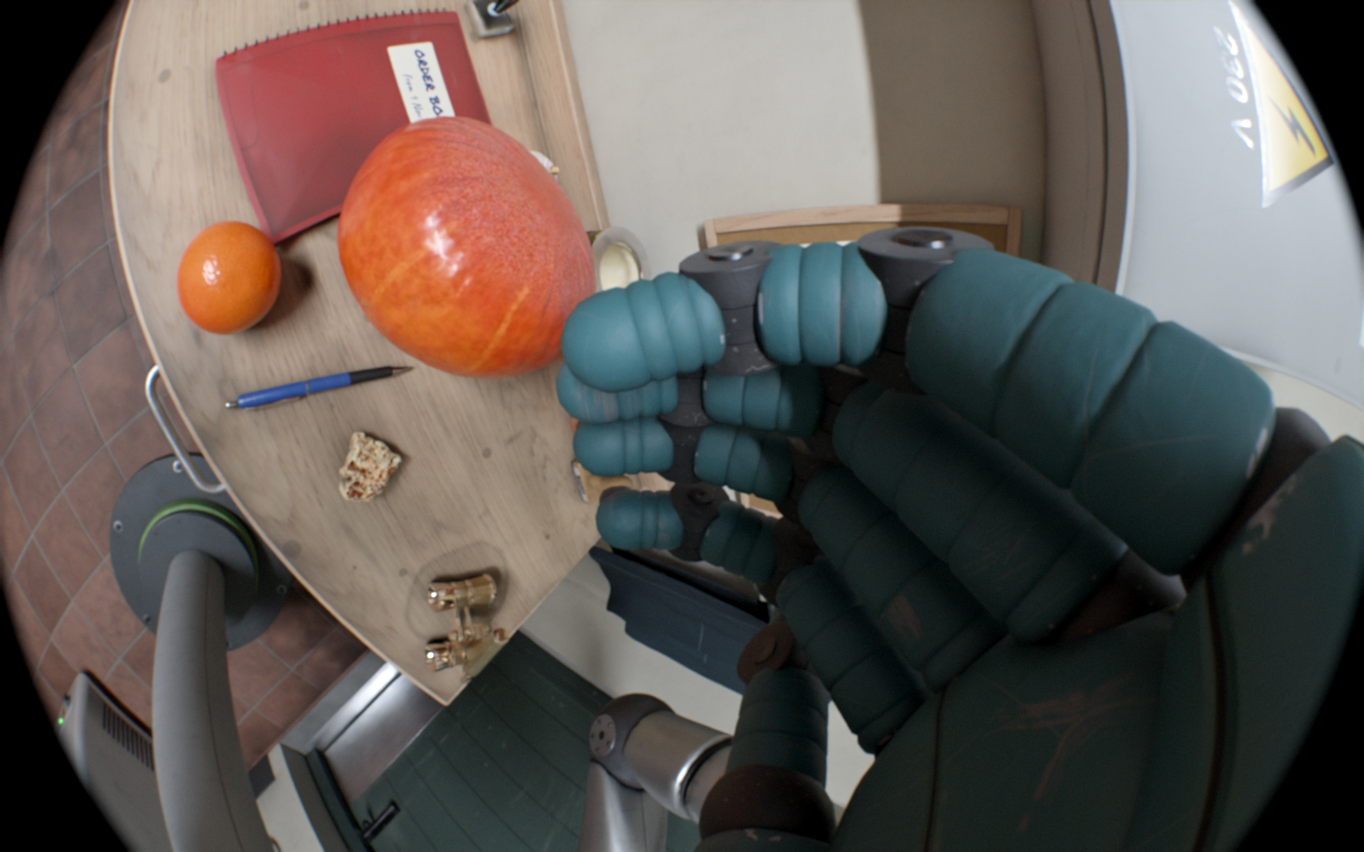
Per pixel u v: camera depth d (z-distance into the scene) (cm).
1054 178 15.6
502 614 37.2
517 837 59.9
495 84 27.1
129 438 35.0
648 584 60.6
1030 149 16.9
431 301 15.3
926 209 21.9
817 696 6.2
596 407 5.9
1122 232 9.5
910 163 22.0
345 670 85.1
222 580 47.8
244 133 11.7
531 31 27.1
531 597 40.6
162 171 7.9
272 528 18.4
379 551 25.8
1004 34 13.4
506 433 35.8
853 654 5.4
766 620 53.2
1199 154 5.1
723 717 72.1
